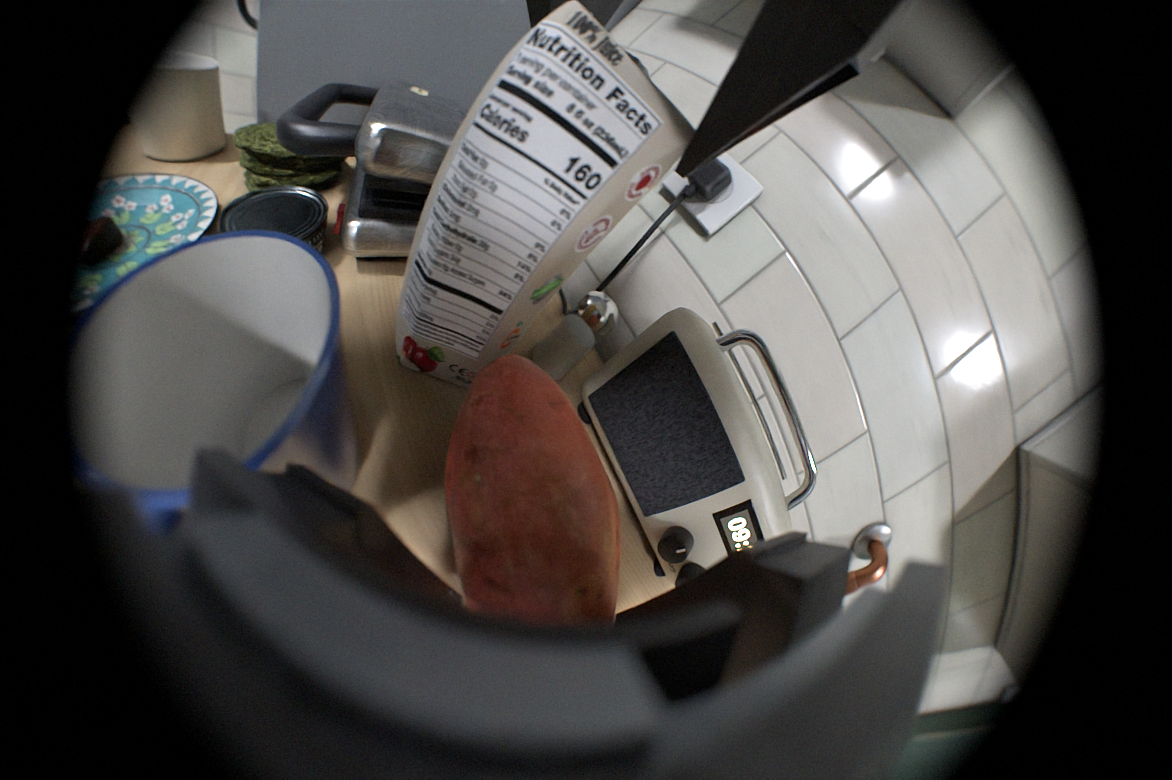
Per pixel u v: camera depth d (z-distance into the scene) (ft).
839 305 0.455
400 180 0.321
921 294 0.233
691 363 0.489
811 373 0.556
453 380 0.487
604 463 0.730
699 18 0.315
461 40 0.382
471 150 0.173
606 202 0.244
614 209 0.264
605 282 0.787
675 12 0.346
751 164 0.511
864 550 0.380
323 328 0.185
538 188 0.221
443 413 0.465
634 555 0.616
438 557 0.315
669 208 0.662
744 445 0.436
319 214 0.269
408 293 0.309
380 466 0.319
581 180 0.219
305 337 0.191
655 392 0.546
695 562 0.504
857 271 0.385
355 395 0.330
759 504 0.407
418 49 0.323
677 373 0.508
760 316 0.640
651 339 0.552
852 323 0.434
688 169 0.221
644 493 0.586
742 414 0.450
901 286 0.283
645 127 0.174
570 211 0.248
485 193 0.210
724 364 0.490
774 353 0.631
